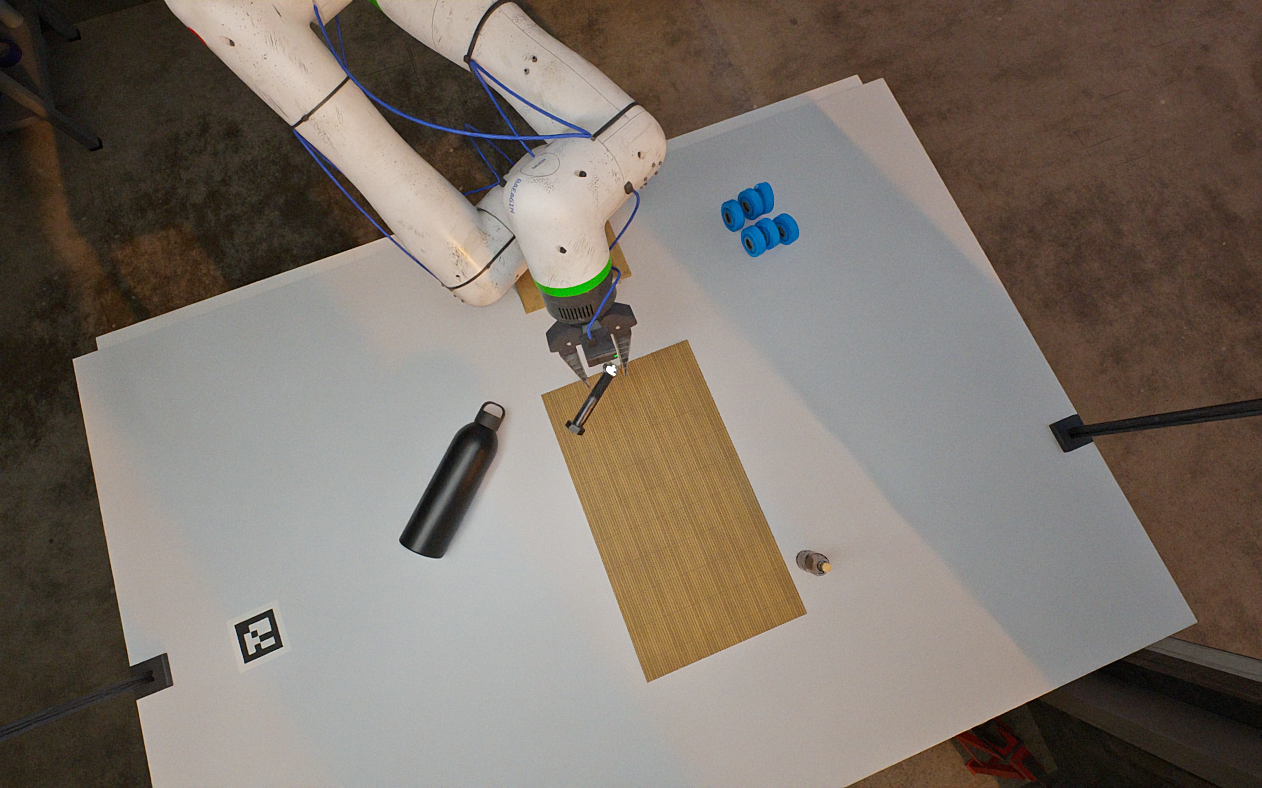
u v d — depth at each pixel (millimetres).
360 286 1046
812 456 981
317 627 915
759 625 916
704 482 967
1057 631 920
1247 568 1808
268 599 924
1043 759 1683
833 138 1121
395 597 926
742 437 988
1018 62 2228
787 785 869
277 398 998
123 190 2081
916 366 1018
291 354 1016
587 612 922
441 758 874
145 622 915
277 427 987
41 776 1657
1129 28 2267
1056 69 2222
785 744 881
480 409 937
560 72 561
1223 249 2055
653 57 2223
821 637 916
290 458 975
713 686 899
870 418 996
